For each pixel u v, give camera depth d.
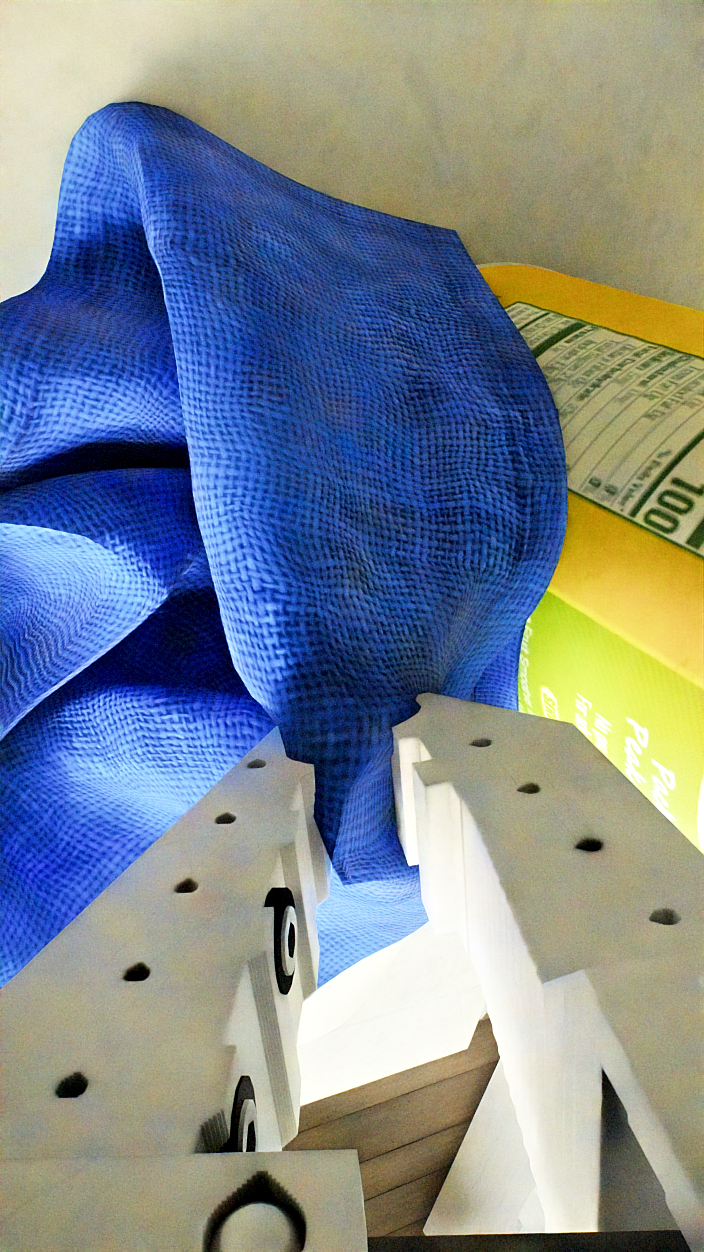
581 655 0.127
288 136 0.152
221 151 0.133
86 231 0.135
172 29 0.137
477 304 0.144
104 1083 0.059
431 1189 2.587
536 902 0.071
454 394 0.129
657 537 0.118
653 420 0.126
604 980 0.050
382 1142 2.328
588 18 0.166
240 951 0.070
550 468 0.129
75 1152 0.054
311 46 0.147
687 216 0.198
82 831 0.133
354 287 0.133
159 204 0.115
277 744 0.100
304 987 0.089
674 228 0.198
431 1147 2.466
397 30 0.152
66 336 0.108
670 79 0.180
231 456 0.103
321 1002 0.215
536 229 0.182
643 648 0.118
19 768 0.129
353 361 0.123
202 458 0.104
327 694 0.098
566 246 0.187
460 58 0.159
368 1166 2.351
